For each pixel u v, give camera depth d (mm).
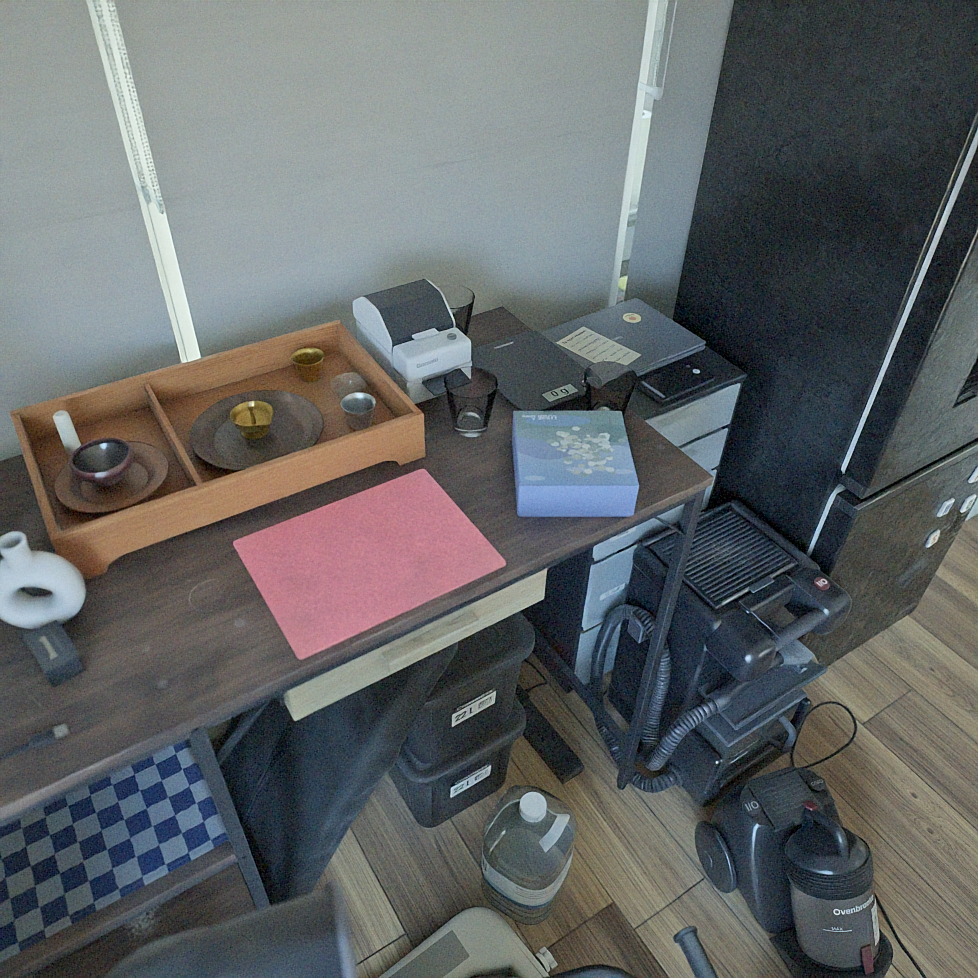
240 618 1078
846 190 1410
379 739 1401
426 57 1467
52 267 1334
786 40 1407
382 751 1423
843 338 1519
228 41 1282
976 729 2088
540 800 1566
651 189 1947
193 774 1277
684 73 1801
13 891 1148
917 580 2135
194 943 747
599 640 1959
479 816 1891
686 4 1700
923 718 2108
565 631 1999
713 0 1730
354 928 1709
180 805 1244
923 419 1547
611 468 1216
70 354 1431
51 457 1255
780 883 1674
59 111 1215
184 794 1257
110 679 1005
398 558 1157
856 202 1402
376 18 1382
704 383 1657
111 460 1221
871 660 2237
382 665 1135
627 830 1875
